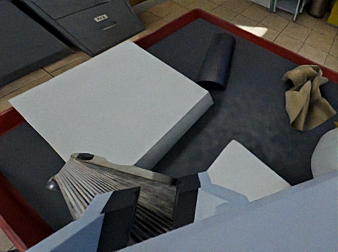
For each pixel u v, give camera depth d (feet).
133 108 0.841
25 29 3.238
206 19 1.650
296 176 0.885
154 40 1.347
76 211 0.236
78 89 0.864
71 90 0.856
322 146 0.736
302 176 0.889
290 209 0.171
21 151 0.791
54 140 0.710
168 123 0.818
